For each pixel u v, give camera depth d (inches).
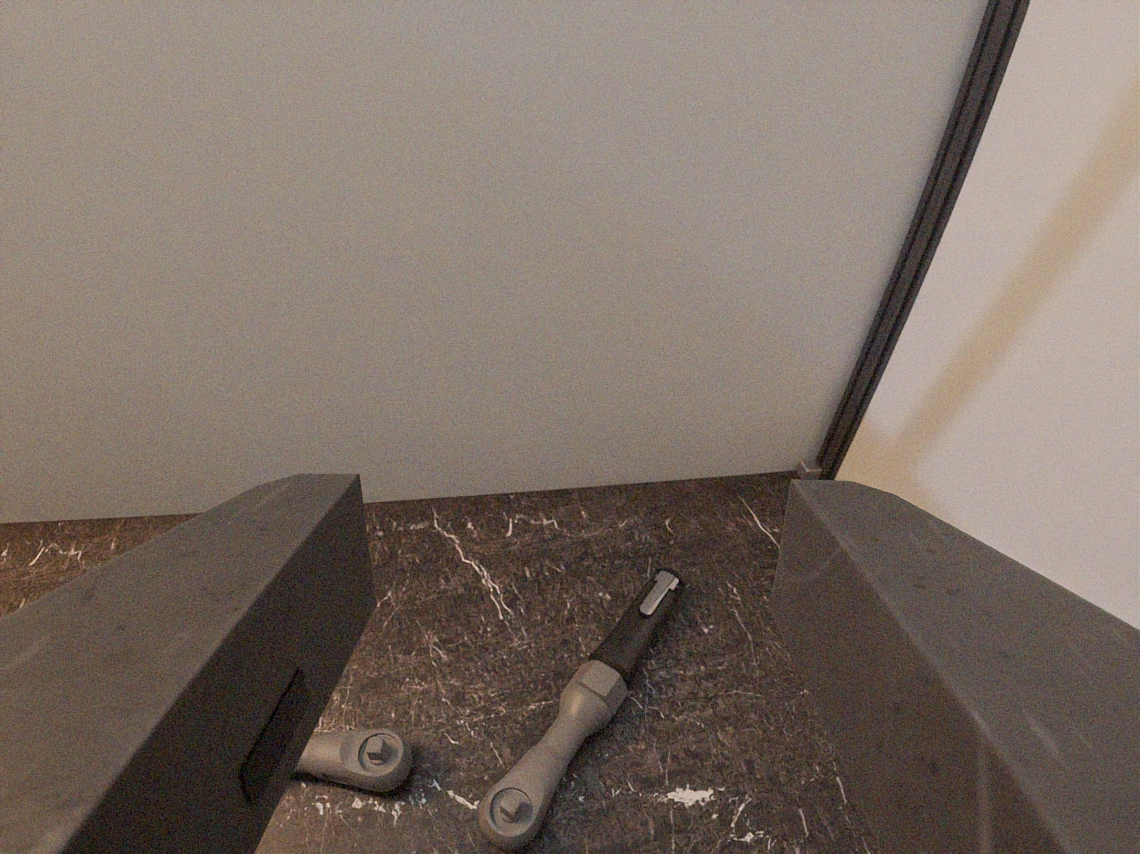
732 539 22.42
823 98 15.54
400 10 12.82
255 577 2.57
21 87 12.11
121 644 2.10
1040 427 15.01
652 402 21.76
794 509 3.57
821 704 3.05
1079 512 13.89
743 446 24.05
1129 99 11.53
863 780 2.52
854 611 2.73
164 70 12.64
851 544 2.90
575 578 20.70
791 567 3.59
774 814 14.94
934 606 2.40
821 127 16.07
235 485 21.21
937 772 1.97
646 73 14.56
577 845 14.23
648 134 15.58
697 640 19.03
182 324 16.87
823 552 3.12
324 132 14.26
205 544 2.83
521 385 20.35
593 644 18.76
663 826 14.66
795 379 22.13
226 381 18.37
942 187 16.95
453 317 18.27
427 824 14.40
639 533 22.44
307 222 15.65
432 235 16.48
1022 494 15.70
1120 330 12.53
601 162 15.89
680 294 18.99
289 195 15.10
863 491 3.49
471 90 14.22
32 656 2.00
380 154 14.85
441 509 22.82
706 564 21.45
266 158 14.40
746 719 17.02
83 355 16.88
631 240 17.53
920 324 19.46
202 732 1.99
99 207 14.30
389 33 13.09
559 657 18.34
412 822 14.40
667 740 16.46
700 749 16.29
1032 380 15.18
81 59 12.08
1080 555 13.87
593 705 15.71
